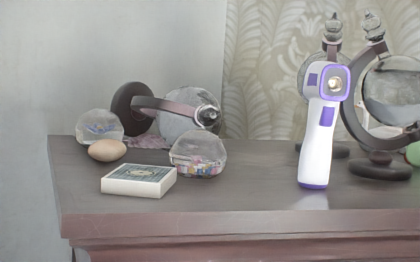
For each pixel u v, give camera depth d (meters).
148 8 1.261
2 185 1.046
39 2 1.058
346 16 1.273
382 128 1.010
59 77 1.110
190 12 1.363
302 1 1.334
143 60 1.268
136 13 1.237
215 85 1.464
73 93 1.139
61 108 1.122
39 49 1.069
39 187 1.105
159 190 0.639
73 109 1.143
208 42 1.424
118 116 0.933
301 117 1.353
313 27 1.322
